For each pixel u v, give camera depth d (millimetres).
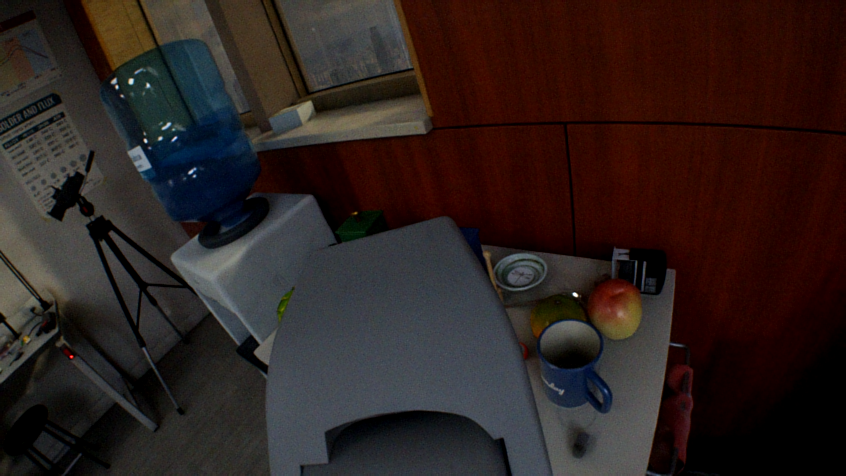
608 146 516
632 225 570
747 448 702
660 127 454
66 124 1475
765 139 373
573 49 457
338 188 947
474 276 112
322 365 106
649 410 377
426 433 96
